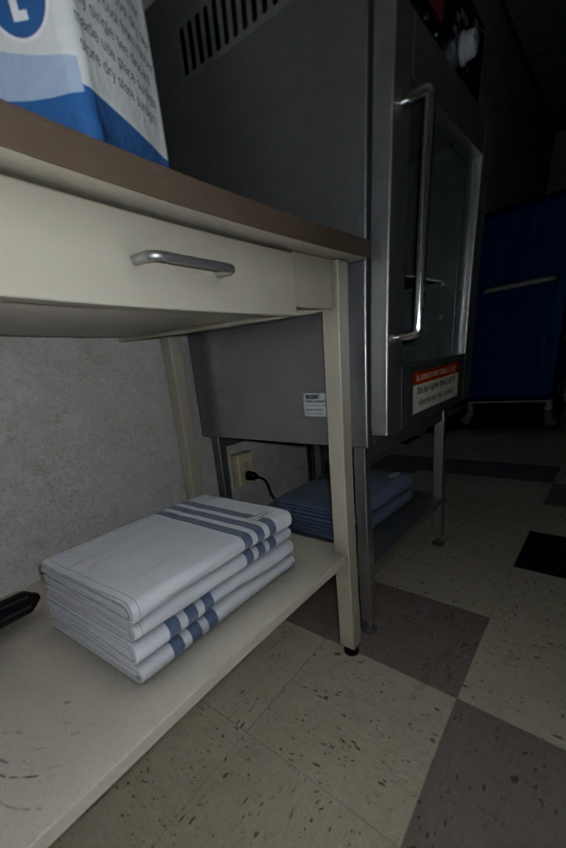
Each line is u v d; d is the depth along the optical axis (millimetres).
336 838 650
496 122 3266
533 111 4034
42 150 341
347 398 825
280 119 833
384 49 702
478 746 767
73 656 676
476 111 1015
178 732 838
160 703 566
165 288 475
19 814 460
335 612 1145
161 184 420
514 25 3178
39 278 377
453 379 1164
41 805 465
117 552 726
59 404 964
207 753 790
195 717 865
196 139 965
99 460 1049
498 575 1270
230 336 1057
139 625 585
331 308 762
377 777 725
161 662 613
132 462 1120
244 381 1069
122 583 621
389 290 785
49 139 344
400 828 657
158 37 960
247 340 1025
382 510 1232
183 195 440
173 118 990
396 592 1215
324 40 754
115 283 430
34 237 373
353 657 980
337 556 901
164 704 563
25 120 332
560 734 785
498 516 1675
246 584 764
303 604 1192
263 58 826
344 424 827
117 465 1088
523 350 3052
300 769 746
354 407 888
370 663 959
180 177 436
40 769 503
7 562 921
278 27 796
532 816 667
